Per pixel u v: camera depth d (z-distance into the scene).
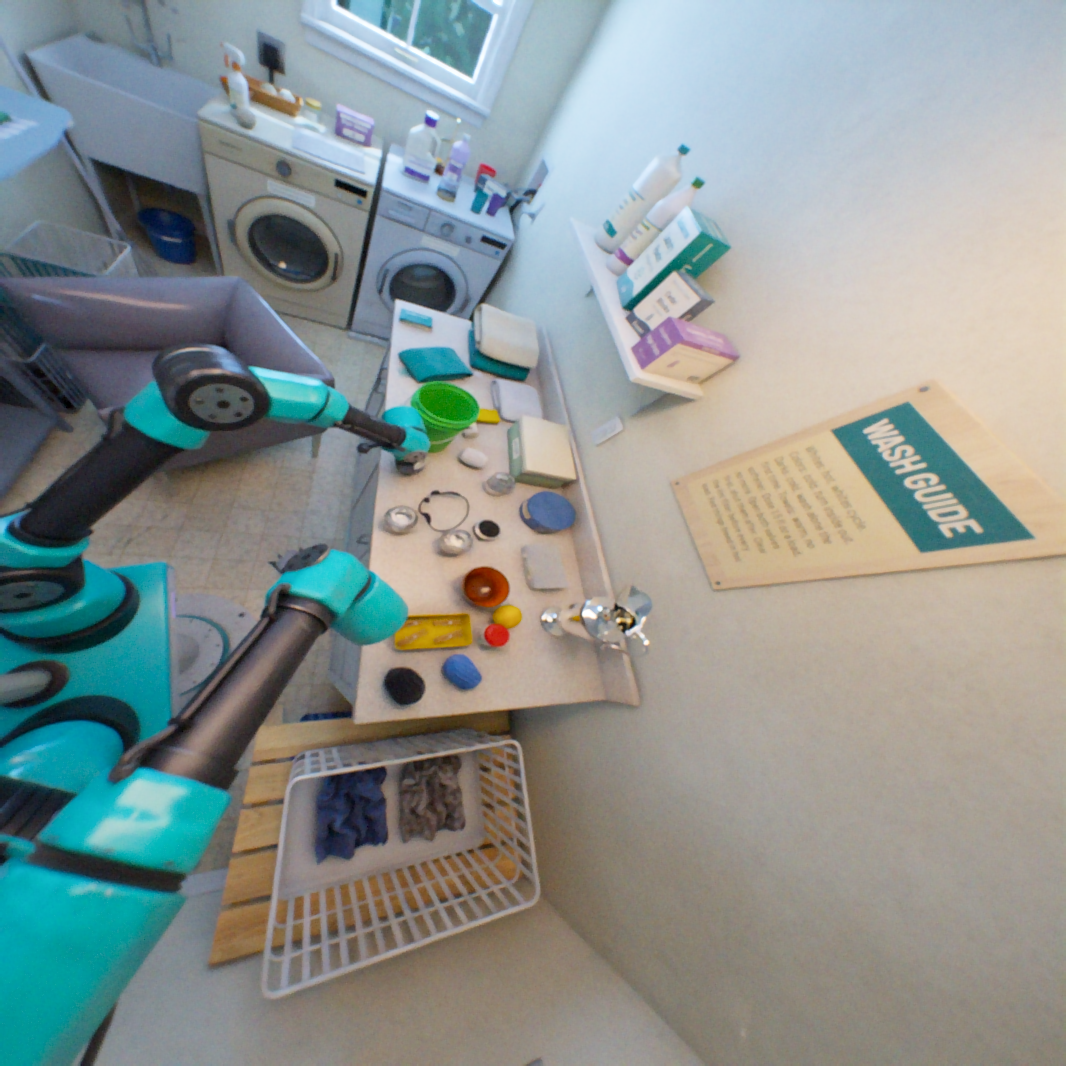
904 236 0.574
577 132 1.625
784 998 0.537
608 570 0.994
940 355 0.516
